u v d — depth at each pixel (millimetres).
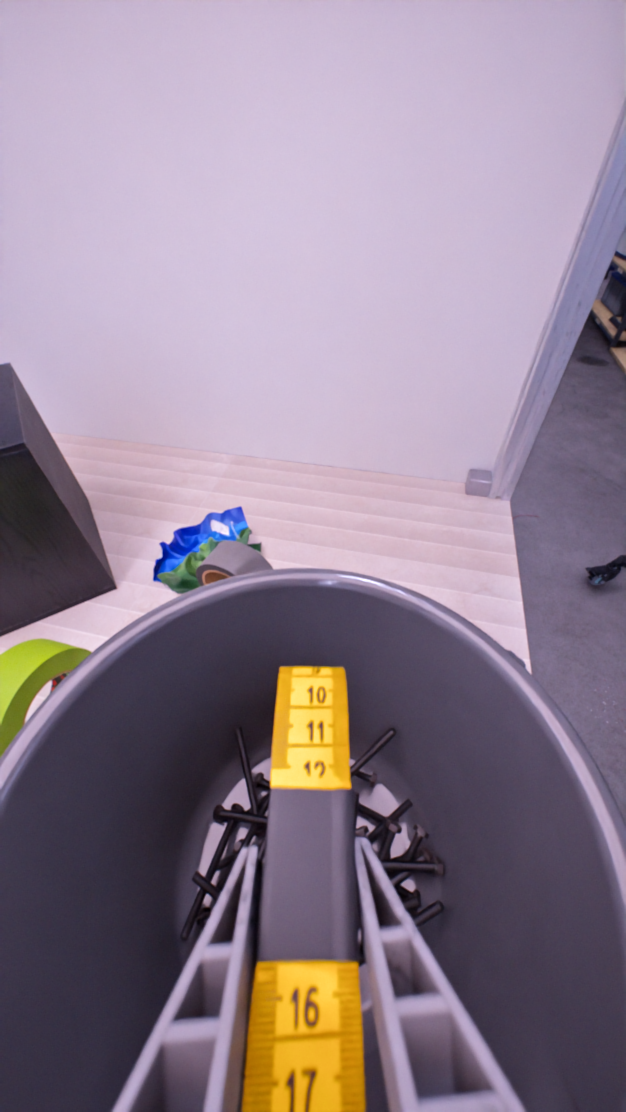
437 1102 52
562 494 2153
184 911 354
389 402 704
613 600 1675
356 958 80
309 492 775
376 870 91
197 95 485
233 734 410
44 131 546
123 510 751
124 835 305
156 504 761
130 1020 247
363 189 510
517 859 258
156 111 504
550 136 442
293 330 655
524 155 457
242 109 484
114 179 566
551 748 233
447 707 317
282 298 624
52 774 247
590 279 491
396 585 307
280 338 669
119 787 301
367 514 728
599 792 210
